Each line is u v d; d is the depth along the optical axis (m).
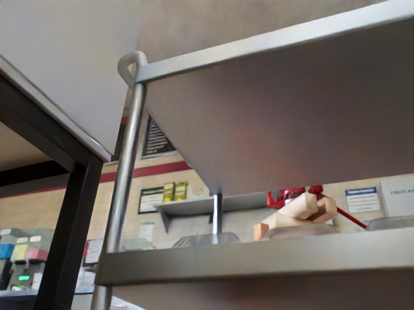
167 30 3.297
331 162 0.851
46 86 0.720
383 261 0.368
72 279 0.714
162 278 0.443
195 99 0.691
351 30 0.549
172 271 0.442
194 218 3.157
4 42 0.644
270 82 0.645
